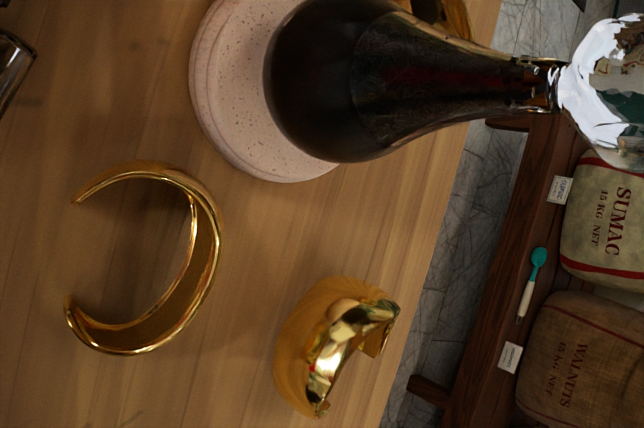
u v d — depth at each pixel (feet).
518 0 5.496
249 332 0.810
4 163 0.558
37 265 0.600
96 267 0.646
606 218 4.569
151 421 0.731
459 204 5.460
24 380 0.610
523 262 4.741
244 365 0.816
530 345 4.981
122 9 0.606
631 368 4.243
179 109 0.677
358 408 1.002
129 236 0.666
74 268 0.629
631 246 4.408
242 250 0.776
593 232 4.677
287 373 0.794
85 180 0.619
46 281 0.610
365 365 0.990
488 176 5.690
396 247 0.980
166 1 0.637
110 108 0.621
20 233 0.582
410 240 1.001
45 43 0.561
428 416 5.869
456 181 5.359
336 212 0.874
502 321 4.746
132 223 0.666
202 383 0.774
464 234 5.610
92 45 0.593
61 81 0.580
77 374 0.652
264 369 0.842
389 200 0.946
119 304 0.673
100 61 0.603
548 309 4.947
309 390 0.772
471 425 4.751
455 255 5.579
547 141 4.846
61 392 0.642
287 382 0.795
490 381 4.797
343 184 0.872
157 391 0.729
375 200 0.924
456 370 6.032
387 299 0.828
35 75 0.561
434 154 0.998
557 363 4.653
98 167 0.626
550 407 4.674
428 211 1.017
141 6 0.619
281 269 0.826
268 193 0.786
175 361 0.739
